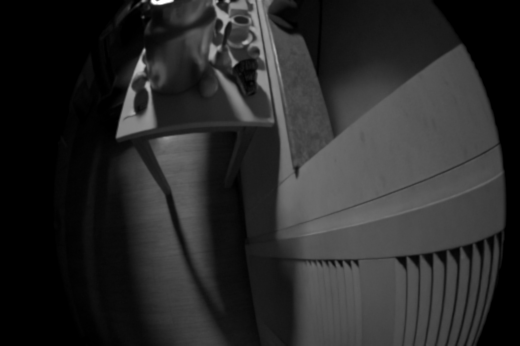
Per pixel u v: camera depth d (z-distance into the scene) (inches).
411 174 7.80
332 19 56.76
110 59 17.59
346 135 12.44
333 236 13.68
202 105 18.23
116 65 32.47
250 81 18.88
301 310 19.45
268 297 30.23
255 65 18.73
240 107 20.14
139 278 33.24
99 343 18.07
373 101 50.25
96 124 29.13
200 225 42.85
